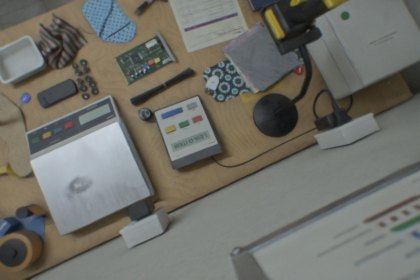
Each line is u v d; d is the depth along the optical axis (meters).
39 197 0.793
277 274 0.132
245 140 0.818
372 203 0.163
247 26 0.855
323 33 0.737
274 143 0.819
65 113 0.819
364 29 0.688
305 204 0.275
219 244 0.276
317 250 0.137
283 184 0.436
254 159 0.813
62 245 0.780
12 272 0.771
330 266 0.118
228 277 0.189
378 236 0.124
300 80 0.840
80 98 0.824
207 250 0.274
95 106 0.794
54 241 0.781
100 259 0.535
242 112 0.827
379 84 0.842
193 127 0.777
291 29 0.491
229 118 0.824
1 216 0.786
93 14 0.836
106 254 0.565
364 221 0.145
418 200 0.141
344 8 0.693
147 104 0.825
